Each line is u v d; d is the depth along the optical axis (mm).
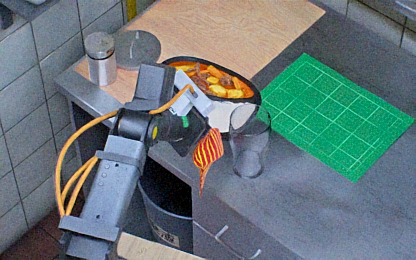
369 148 2083
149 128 1569
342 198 2006
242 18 2324
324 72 2216
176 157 2071
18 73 2523
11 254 2917
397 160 2066
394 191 2017
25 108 2627
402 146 2089
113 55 2141
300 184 2028
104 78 2169
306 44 2273
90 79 2198
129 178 1533
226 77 2156
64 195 1568
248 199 2004
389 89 2188
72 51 2655
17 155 2713
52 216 3000
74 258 1495
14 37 2434
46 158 2834
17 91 2560
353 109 2149
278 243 1948
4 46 2422
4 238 2886
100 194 1522
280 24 2312
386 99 2170
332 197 2008
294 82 2198
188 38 2283
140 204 2843
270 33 2293
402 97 2174
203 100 1681
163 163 2081
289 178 2037
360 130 2113
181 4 2353
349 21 2319
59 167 1537
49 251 2923
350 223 1969
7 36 2415
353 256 1921
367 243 1940
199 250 2256
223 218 2074
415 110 2150
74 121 2341
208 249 2220
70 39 2622
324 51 2259
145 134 1563
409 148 2086
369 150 2080
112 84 2196
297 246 1935
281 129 2115
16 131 2650
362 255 1923
